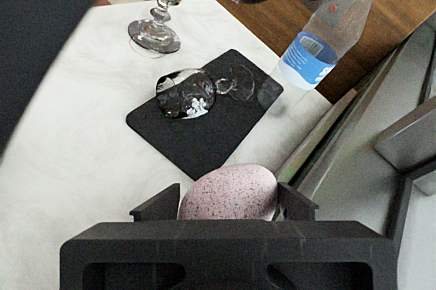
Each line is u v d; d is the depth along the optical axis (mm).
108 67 334
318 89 852
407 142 279
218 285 73
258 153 357
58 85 290
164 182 276
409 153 282
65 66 308
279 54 877
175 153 297
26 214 211
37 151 241
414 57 603
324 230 83
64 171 241
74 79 303
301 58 334
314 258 76
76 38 340
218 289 71
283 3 794
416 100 450
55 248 206
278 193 178
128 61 355
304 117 452
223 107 375
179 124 324
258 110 404
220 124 353
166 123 316
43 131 254
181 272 85
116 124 292
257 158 351
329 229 84
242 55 476
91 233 83
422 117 260
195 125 333
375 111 361
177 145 304
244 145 355
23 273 190
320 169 274
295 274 89
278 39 855
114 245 78
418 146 274
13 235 200
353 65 757
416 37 732
